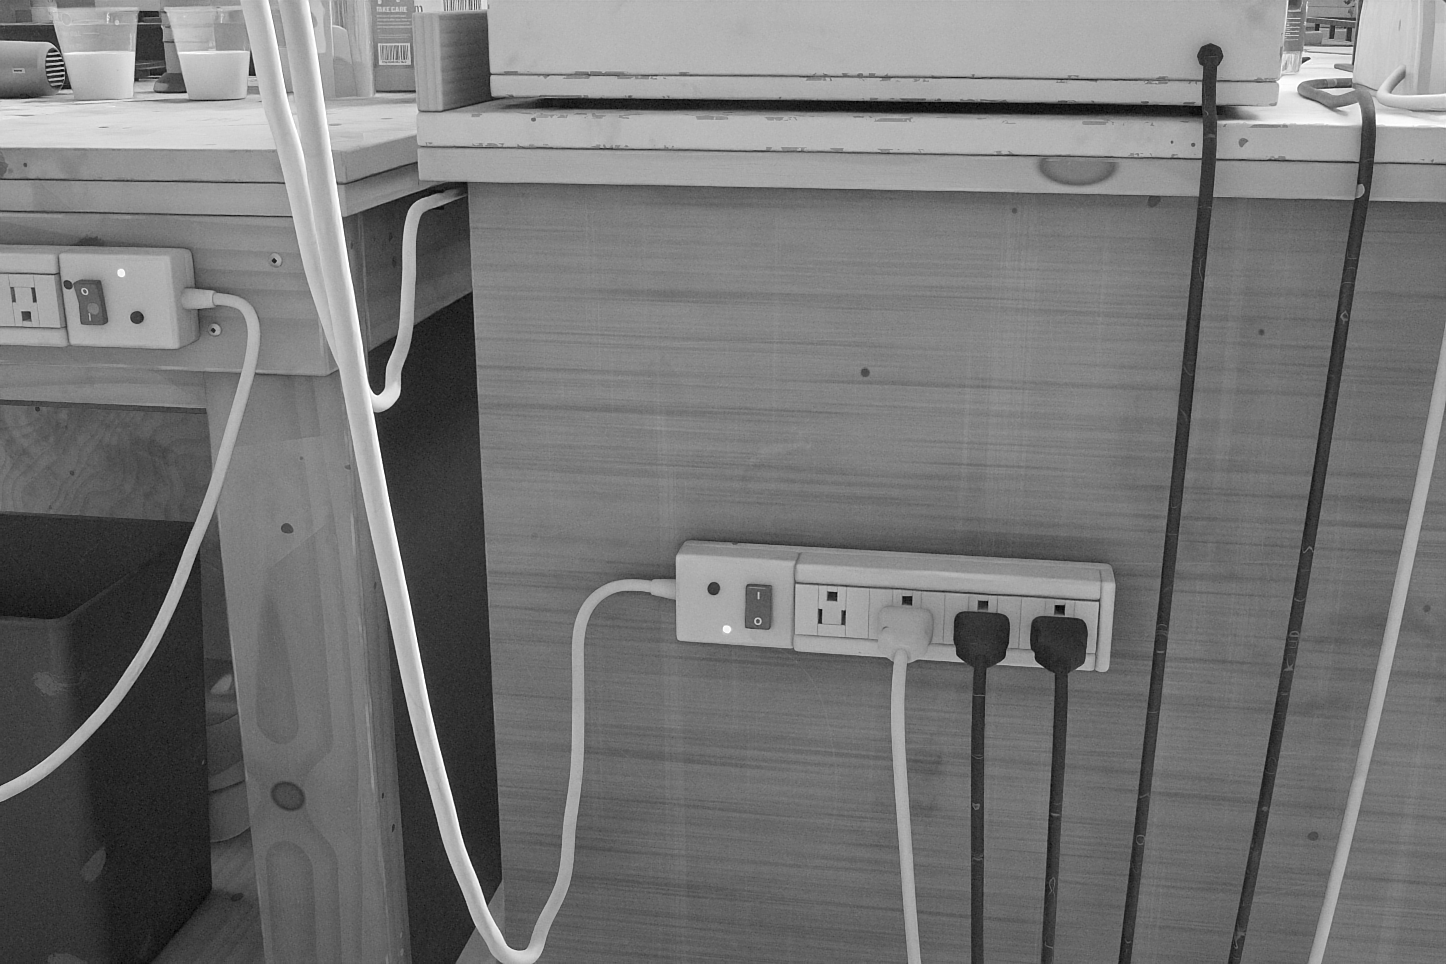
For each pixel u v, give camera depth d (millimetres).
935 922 926
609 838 946
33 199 866
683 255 832
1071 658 783
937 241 807
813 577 840
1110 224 789
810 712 899
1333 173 745
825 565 838
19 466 1530
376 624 959
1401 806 855
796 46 790
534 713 930
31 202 867
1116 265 795
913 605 834
